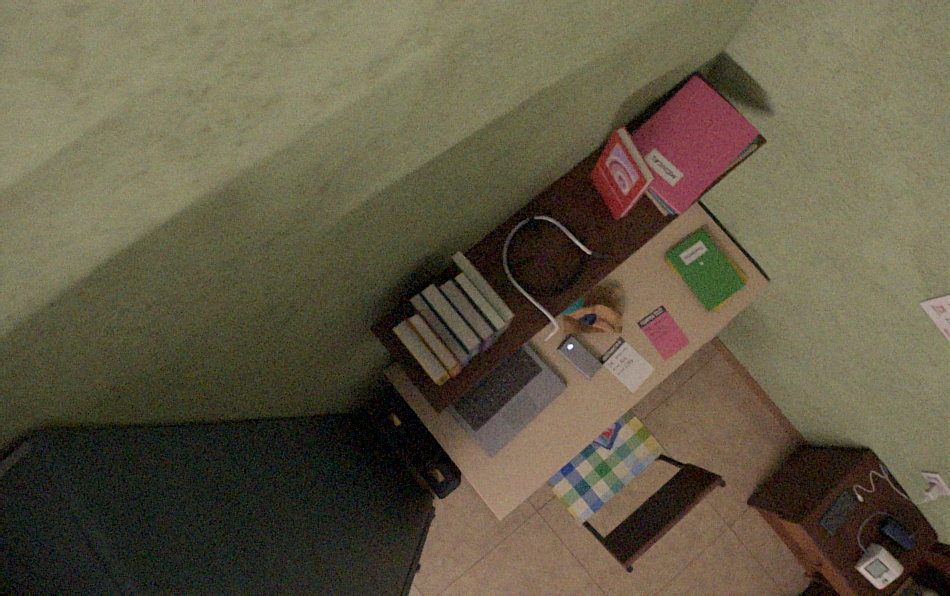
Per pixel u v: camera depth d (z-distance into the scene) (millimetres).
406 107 557
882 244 1320
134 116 333
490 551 2375
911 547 1821
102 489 567
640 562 2363
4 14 225
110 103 312
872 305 1488
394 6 418
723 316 1796
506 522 2397
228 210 492
